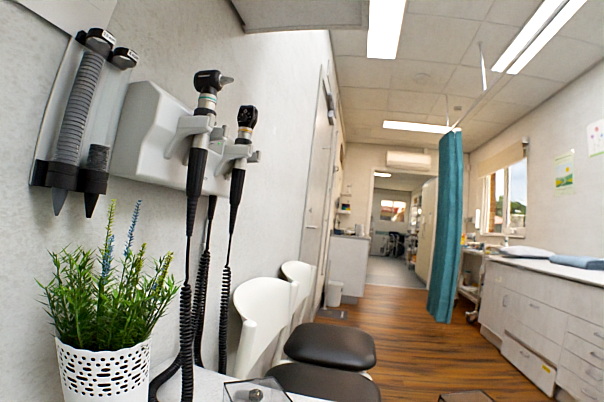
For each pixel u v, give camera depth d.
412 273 6.173
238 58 0.635
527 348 1.499
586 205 1.662
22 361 0.189
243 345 0.563
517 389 1.299
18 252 0.197
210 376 0.420
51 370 0.220
